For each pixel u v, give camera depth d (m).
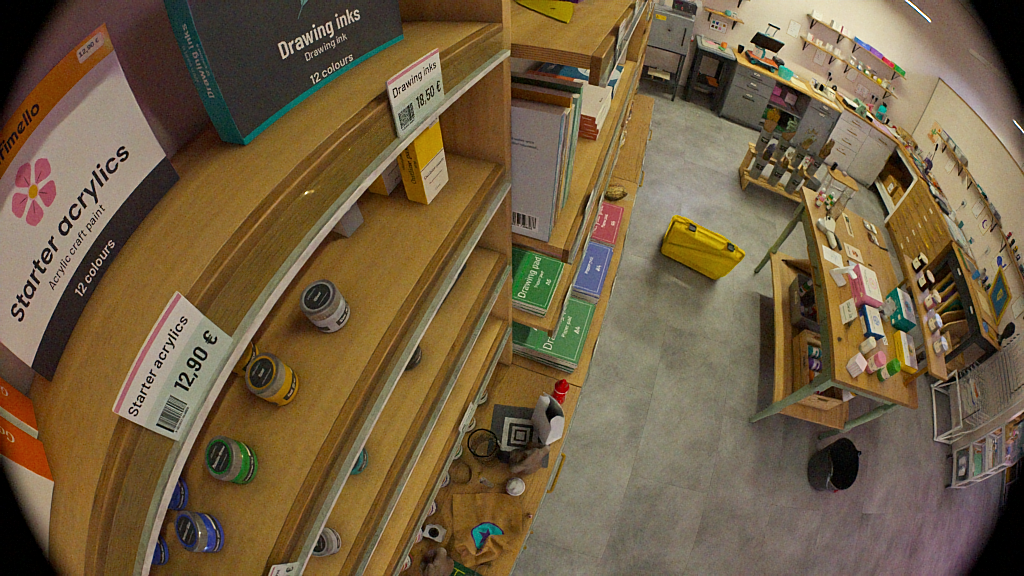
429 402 0.472
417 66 0.207
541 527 1.474
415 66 0.205
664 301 2.173
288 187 0.154
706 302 2.164
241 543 0.198
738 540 1.331
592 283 1.139
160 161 0.151
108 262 0.130
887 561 0.907
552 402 0.799
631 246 2.423
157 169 0.151
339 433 0.267
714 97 3.553
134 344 0.103
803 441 1.592
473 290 0.573
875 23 1.790
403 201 0.418
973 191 1.332
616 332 2.059
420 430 0.459
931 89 1.748
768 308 2.127
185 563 0.168
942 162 1.866
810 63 2.836
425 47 0.256
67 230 0.090
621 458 1.655
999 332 0.882
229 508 0.215
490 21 0.297
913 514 1.031
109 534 0.054
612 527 1.457
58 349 0.089
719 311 2.124
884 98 2.444
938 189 1.915
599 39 0.348
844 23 2.114
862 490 1.310
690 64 3.743
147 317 0.112
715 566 1.269
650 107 1.939
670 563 1.317
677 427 1.729
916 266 1.012
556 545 1.420
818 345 1.624
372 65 0.239
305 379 0.293
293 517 0.221
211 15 0.111
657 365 1.936
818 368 1.539
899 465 1.315
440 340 0.524
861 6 1.762
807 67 2.903
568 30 0.365
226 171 0.169
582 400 1.838
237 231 0.139
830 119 2.786
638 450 1.674
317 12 0.180
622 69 0.921
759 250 2.419
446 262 0.379
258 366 0.260
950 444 1.209
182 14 0.098
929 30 1.171
